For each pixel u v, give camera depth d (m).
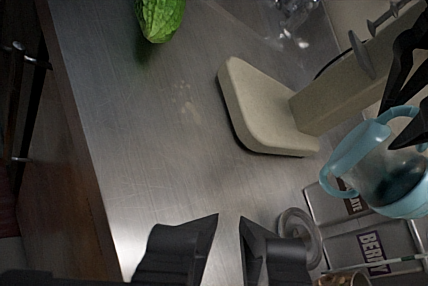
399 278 0.505
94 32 0.289
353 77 0.428
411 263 0.413
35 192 0.575
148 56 0.335
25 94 0.472
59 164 0.414
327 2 0.710
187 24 0.413
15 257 0.837
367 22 0.329
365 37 0.661
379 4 0.631
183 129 0.343
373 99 0.456
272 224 0.424
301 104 0.494
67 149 0.375
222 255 0.329
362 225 0.701
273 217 0.431
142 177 0.280
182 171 0.321
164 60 0.354
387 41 0.391
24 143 0.569
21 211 0.748
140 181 0.277
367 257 0.458
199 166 0.344
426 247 0.417
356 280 0.440
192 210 0.316
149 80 0.325
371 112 0.677
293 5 0.684
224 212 0.354
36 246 0.670
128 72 0.306
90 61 0.275
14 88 0.357
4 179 0.873
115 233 0.243
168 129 0.324
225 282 0.320
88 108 0.259
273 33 0.659
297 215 0.471
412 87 0.236
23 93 0.481
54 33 0.261
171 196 0.300
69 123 0.273
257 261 0.155
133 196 0.266
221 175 0.370
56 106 0.378
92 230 0.354
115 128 0.273
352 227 0.667
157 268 0.094
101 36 0.294
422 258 0.400
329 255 0.507
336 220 0.489
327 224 0.504
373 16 0.643
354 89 0.430
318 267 0.489
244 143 0.412
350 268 0.449
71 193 0.394
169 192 0.299
